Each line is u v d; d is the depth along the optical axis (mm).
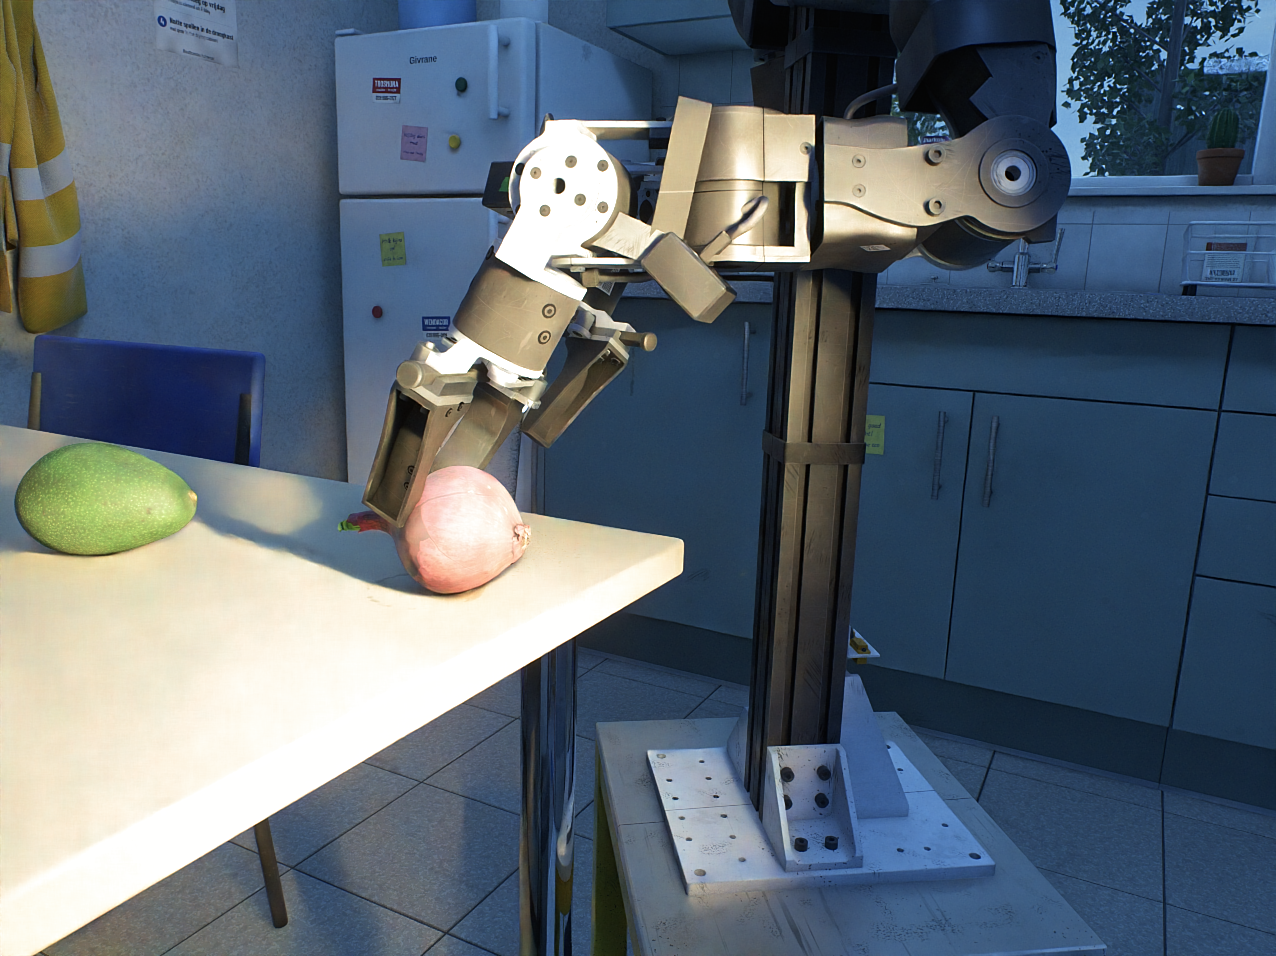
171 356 1251
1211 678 1673
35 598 517
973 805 830
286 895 1416
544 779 664
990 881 724
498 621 506
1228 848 1618
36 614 494
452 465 578
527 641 508
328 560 601
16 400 1872
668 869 726
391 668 442
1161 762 1794
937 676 1899
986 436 1781
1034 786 1799
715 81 2498
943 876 724
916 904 694
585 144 478
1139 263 2120
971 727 1950
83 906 298
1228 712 1670
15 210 1754
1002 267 2180
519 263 487
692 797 809
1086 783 1816
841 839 740
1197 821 1698
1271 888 1512
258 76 2270
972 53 487
